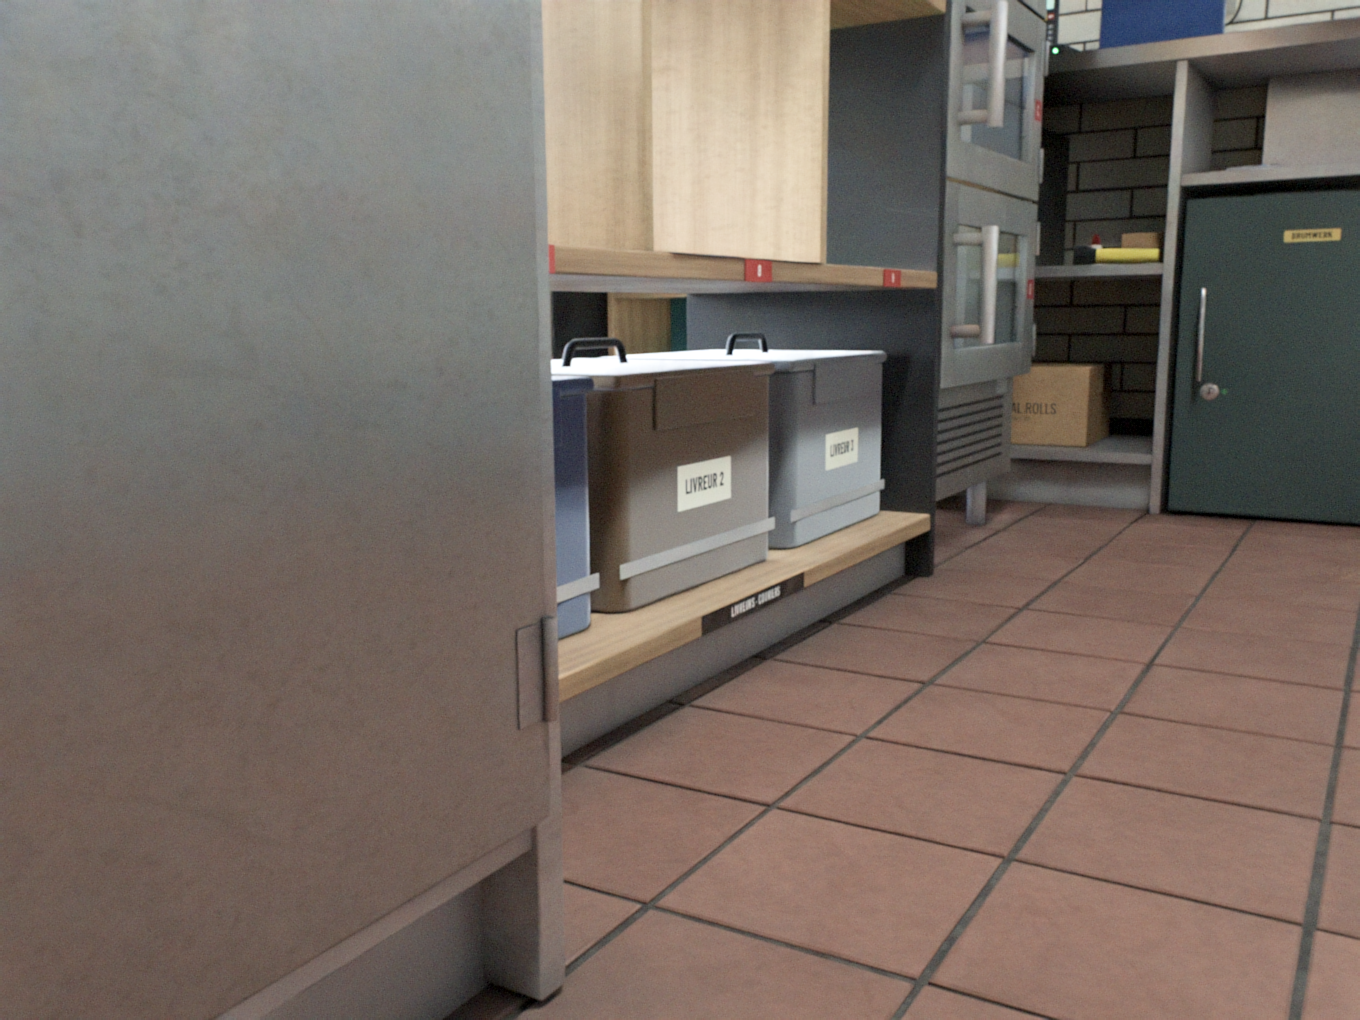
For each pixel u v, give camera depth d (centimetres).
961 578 191.7
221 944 51.1
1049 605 174.0
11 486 41.9
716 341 205.7
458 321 60.8
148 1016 48.3
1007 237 232.4
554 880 74.1
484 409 63.0
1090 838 97.6
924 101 182.5
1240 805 104.5
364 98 54.4
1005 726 123.6
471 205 61.0
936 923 84.2
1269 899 87.6
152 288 46.0
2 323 41.3
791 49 149.1
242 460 50.1
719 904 87.1
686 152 158.2
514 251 64.2
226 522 49.6
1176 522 240.5
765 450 153.0
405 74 56.5
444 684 61.9
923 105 182.7
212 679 49.6
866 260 190.4
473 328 61.8
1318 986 76.6
